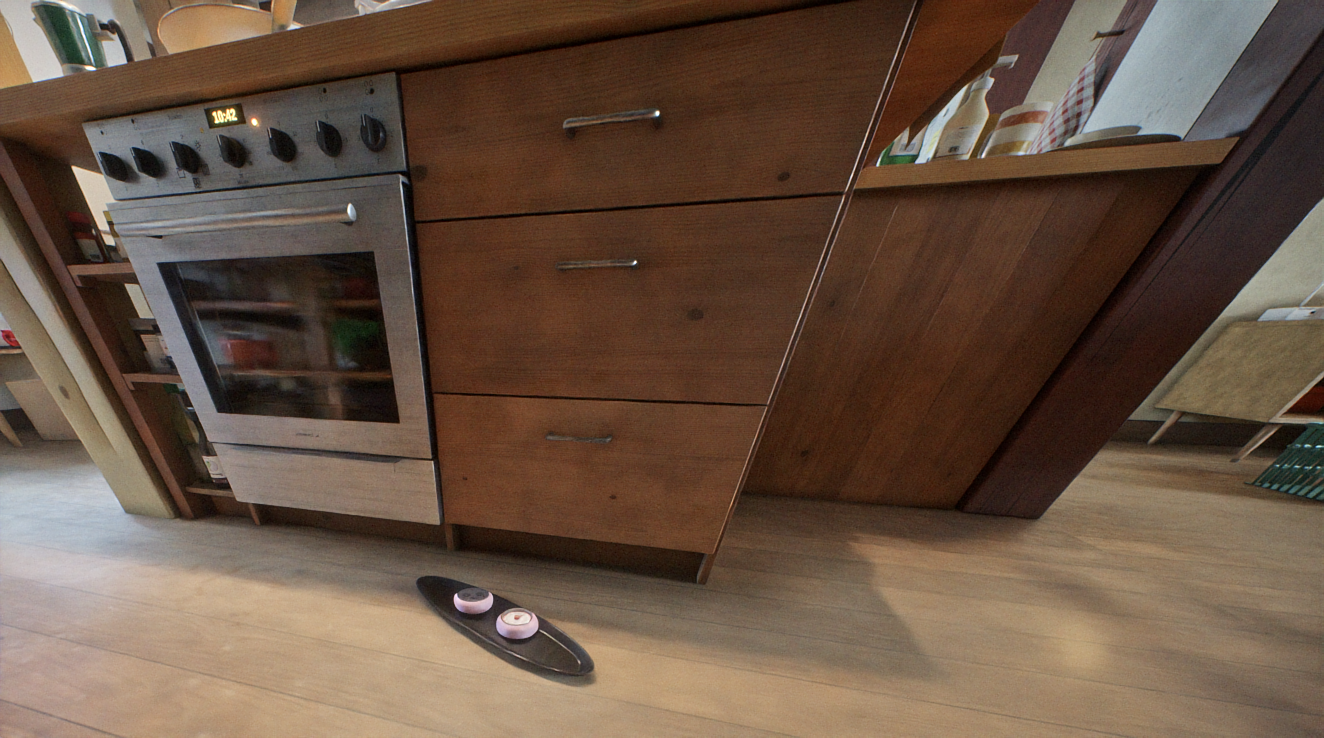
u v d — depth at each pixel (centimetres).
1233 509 141.8
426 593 88.1
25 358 248.0
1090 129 121.0
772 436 141.6
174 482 121.5
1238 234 91.6
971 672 70.4
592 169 59.1
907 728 60.0
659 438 77.8
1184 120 96.4
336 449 96.3
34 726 59.5
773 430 140.5
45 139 80.1
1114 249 99.1
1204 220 91.7
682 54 51.1
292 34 57.4
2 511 133.7
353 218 65.2
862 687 67.1
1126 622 83.4
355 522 118.6
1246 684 68.2
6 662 71.2
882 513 136.6
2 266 92.6
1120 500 149.5
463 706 63.2
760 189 55.8
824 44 47.9
